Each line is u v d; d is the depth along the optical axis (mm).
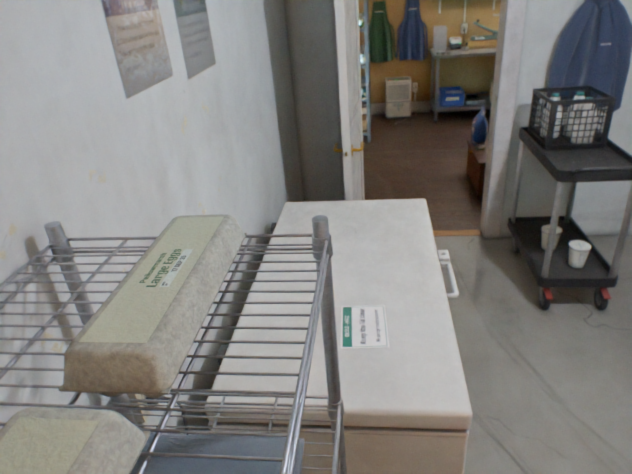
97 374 425
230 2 1855
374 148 5586
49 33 825
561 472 1895
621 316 2683
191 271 529
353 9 2723
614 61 2830
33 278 732
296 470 758
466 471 1931
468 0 6108
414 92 6717
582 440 2014
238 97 1943
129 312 469
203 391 466
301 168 3466
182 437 825
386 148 5553
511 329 2659
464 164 4920
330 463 1262
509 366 2416
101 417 355
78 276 813
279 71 2763
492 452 1997
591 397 2206
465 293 2983
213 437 821
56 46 843
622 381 2275
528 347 2525
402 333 1393
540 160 2636
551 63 2890
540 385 2293
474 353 2517
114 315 466
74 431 345
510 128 3156
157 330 441
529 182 3342
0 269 711
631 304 2767
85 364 424
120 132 1050
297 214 2153
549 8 2815
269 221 2452
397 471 1250
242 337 1432
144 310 470
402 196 4338
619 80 2887
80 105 909
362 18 5208
